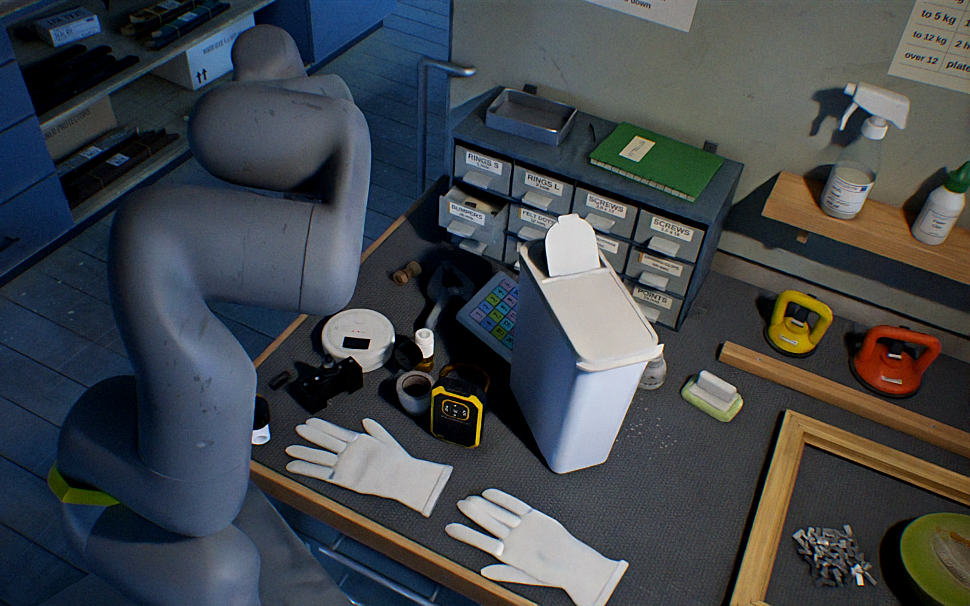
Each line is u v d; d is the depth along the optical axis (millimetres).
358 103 3545
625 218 1369
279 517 1072
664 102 1351
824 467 1222
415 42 3971
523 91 1461
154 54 2810
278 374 1275
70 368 2408
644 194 1267
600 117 1422
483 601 1075
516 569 1064
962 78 1127
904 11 1110
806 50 1199
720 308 1453
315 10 3399
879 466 1220
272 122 651
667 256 1314
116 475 644
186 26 2913
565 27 1350
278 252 595
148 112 3187
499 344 1309
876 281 1372
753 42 1226
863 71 1180
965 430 1293
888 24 1129
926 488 1200
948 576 1027
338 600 998
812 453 1239
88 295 2622
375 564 1209
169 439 604
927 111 1174
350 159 646
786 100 1257
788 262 1427
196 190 604
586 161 1320
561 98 1435
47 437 2234
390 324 1319
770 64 1235
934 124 1180
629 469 1195
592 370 970
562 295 1048
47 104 2516
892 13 1118
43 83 2618
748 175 1361
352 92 3606
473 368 1303
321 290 607
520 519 1114
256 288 603
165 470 620
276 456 1168
